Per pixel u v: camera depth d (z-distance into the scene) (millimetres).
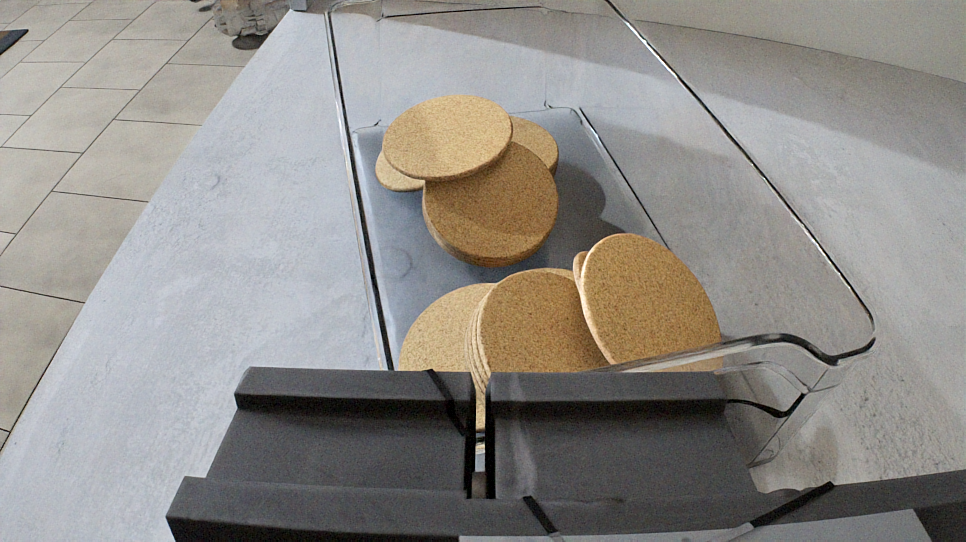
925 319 370
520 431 66
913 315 372
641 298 270
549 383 70
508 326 267
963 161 503
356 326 351
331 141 466
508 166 377
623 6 626
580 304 293
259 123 480
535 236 365
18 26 2338
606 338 250
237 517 51
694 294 289
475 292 326
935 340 358
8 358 1211
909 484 53
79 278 1380
